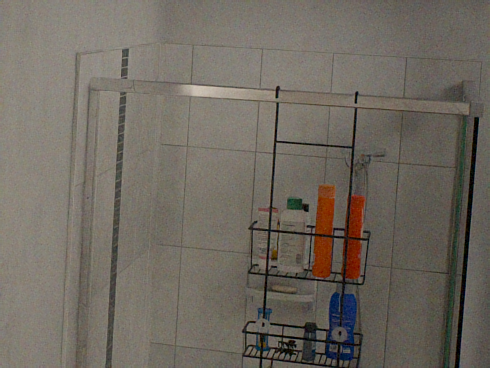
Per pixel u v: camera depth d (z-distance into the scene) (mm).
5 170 2494
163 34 3861
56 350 2953
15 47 2498
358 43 3721
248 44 3806
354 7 3716
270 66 3783
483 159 3653
